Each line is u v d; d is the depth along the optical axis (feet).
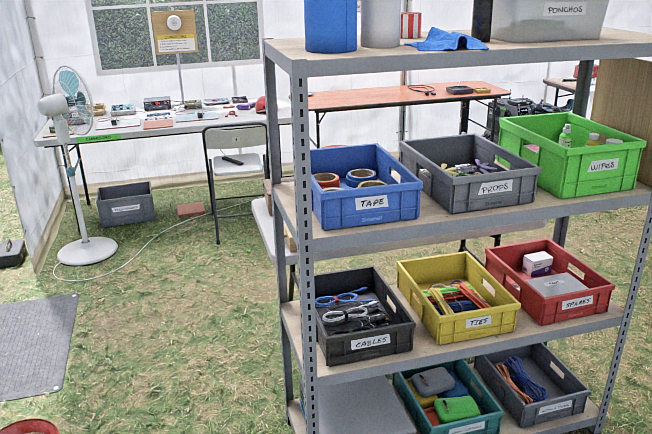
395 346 6.042
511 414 7.368
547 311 6.437
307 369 5.721
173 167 15.932
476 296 6.735
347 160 6.423
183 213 14.259
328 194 5.123
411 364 6.068
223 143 12.409
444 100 15.006
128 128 12.892
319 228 5.352
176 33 14.279
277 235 6.720
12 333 9.802
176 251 12.572
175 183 16.122
